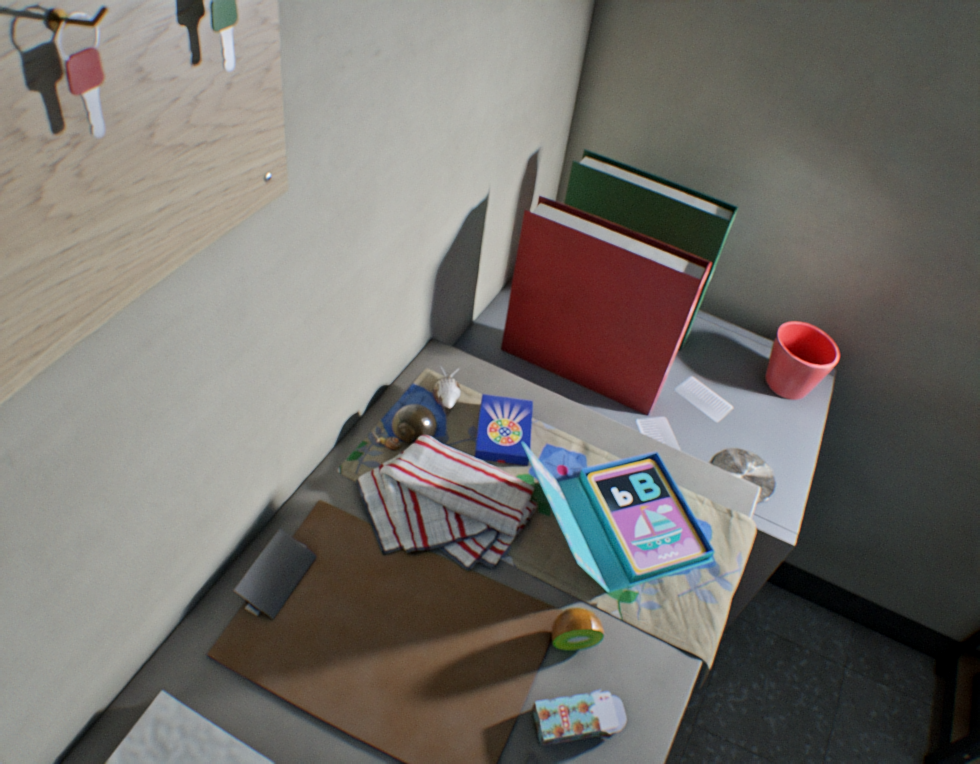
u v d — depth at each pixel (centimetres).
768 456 109.5
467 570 82.2
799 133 107.7
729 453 108.7
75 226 40.2
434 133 81.6
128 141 41.2
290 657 72.6
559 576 83.3
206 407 63.8
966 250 104.9
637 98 117.4
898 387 125.7
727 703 152.1
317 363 79.8
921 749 146.5
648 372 107.3
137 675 69.1
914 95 95.4
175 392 58.8
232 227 54.1
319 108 60.3
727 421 113.8
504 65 90.5
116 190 42.0
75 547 54.0
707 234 107.9
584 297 104.5
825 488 148.6
